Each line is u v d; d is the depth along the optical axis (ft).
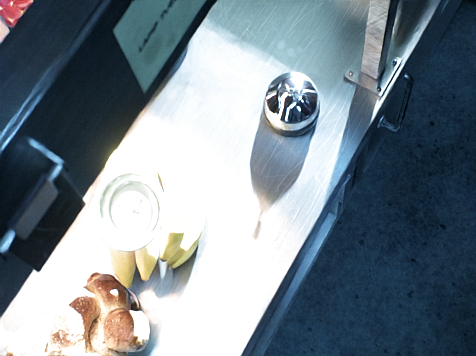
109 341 2.898
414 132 6.495
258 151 3.344
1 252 1.043
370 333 5.898
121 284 3.048
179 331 3.077
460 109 6.536
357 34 3.521
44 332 2.971
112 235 2.930
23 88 0.959
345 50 3.495
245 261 3.161
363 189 6.342
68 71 0.981
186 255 3.115
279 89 3.264
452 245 6.100
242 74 3.497
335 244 6.186
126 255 3.008
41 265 1.103
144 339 2.941
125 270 3.022
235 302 3.100
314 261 5.613
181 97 3.480
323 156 3.307
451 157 6.380
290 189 3.263
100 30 1.006
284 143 3.347
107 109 1.128
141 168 3.041
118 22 1.039
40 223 1.040
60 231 1.107
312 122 3.331
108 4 0.996
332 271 6.105
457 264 6.040
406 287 6.006
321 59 3.489
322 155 3.309
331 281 6.075
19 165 0.980
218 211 3.255
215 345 3.043
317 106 3.298
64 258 3.238
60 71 0.965
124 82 1.137
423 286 5.998
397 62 3.436
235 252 3.180
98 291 2.992
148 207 2.949
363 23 3.540
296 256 3.152
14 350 2.889
